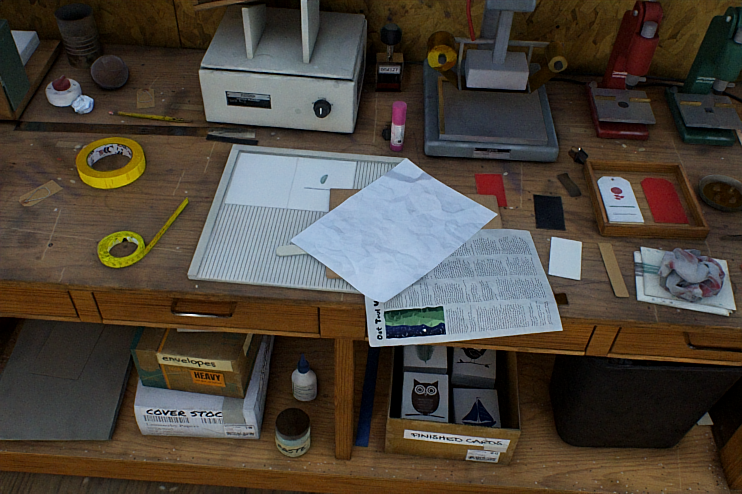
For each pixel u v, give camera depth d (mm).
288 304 1119
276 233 1194
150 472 1699
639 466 1697
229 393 1622
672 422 1618
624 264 1185
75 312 1265
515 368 1699
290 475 1671
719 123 1393
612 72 1449
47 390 1755
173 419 1644
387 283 1120
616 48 1427
